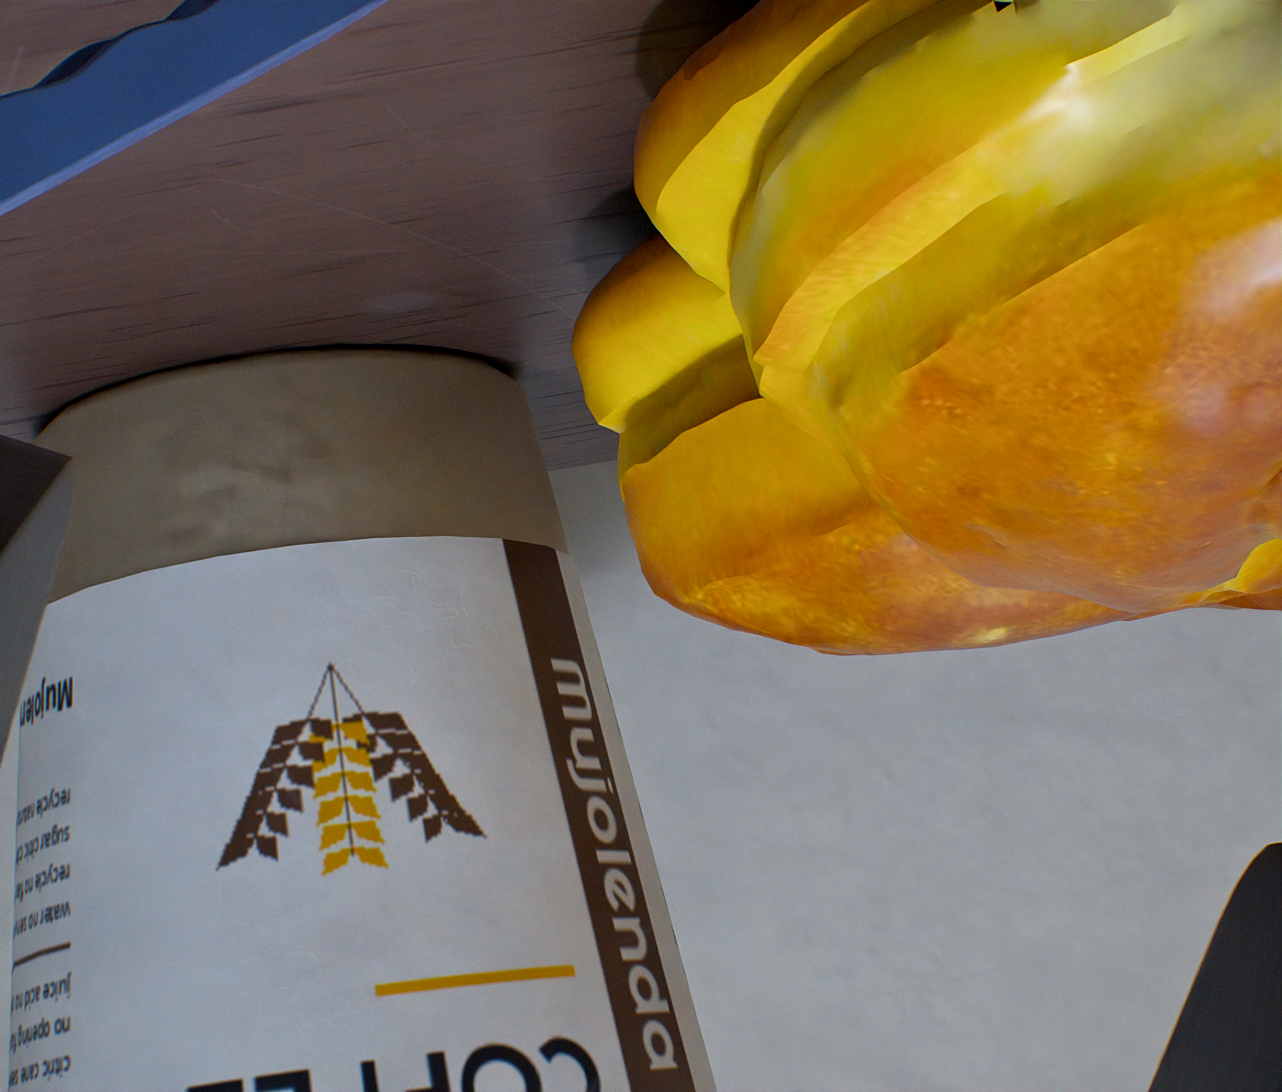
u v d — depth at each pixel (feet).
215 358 1.144
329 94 0.899
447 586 1.129
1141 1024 1.464
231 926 1.078
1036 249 0.745
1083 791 1.486
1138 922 1.472
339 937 1.074
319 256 1.044
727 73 0.809
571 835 1.124
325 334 1.134
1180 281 0.731
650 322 0.989
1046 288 0.745
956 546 0.854
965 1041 1.474
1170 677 1.489
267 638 1.107
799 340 0.824
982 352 0.766
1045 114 0.733
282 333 1.125
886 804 1.498
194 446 1.133
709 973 1.496
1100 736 1.489
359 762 1.095
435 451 1.148
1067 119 0.734
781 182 0.785
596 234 1.062
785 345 0.826
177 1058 1.072
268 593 1.112
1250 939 0.217
